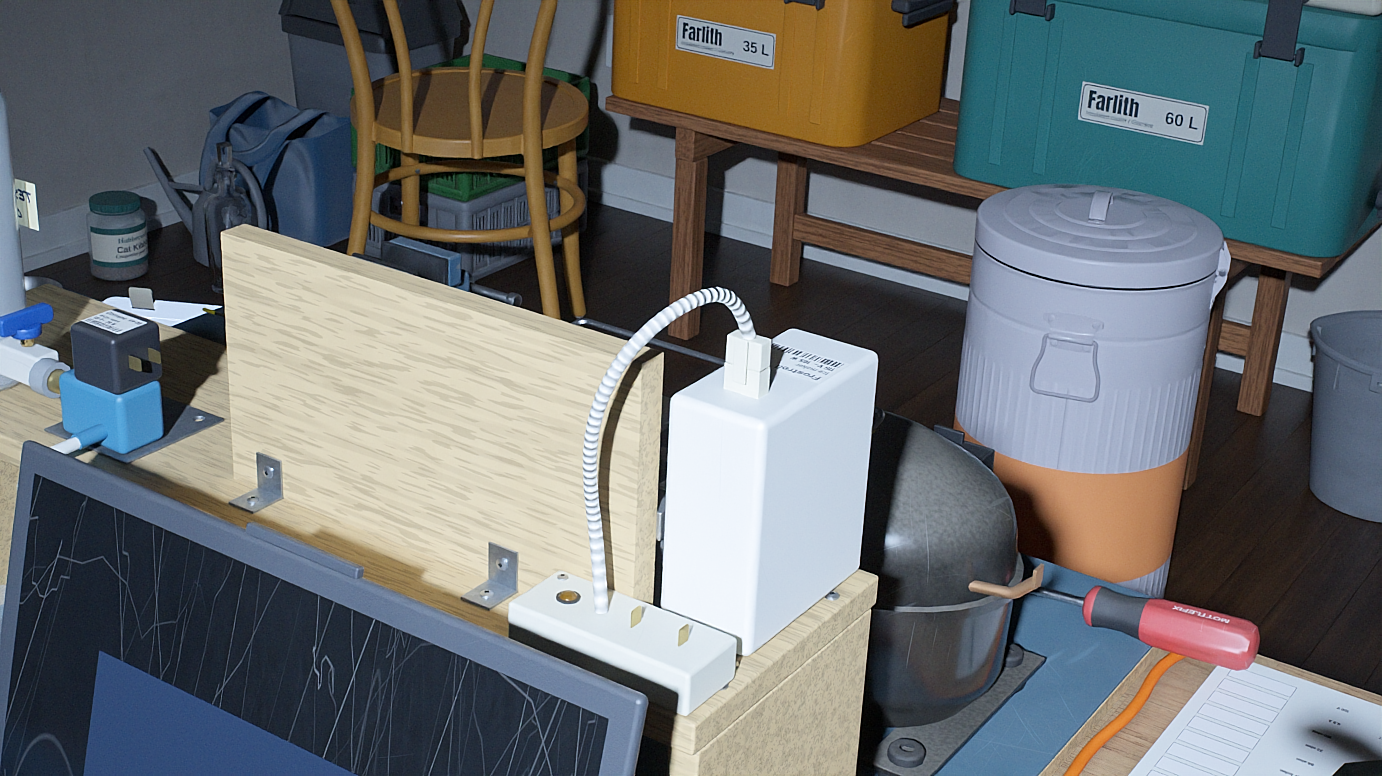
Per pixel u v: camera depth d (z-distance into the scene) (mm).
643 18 3388
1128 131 2945
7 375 989
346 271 838
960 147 3122
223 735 786
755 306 3744
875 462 1028
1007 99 3040
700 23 3323
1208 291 2354
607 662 771
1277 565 2878
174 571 794
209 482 921
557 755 697
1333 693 1157
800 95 3256
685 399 774
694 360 3488
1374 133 2832
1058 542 2421
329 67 4045
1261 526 2992
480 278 3815
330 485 888
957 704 1047
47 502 832
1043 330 2330
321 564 753
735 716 781
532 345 790
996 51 3027
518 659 704
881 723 1052
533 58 3077
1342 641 2685
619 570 802
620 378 769
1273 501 3072
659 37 3377
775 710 812
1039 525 2421
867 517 1007
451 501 846
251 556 771
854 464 834
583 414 786
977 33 3038
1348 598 2797
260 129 3897
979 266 2402
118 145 3883
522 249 3903
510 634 798
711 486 778
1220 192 2893
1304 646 2668
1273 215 2856
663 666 755
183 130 4018
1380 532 2991
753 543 776
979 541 1013
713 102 3360
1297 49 2763
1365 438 2966
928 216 3843
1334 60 2739
